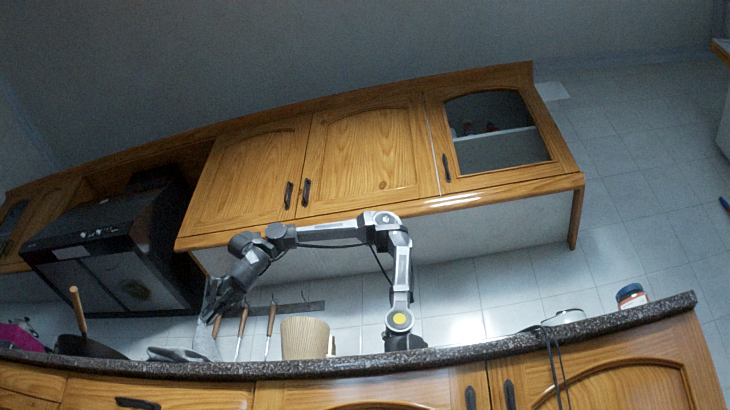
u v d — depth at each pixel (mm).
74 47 2134
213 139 1914
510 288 1405
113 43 2148
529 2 2011
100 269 1455
